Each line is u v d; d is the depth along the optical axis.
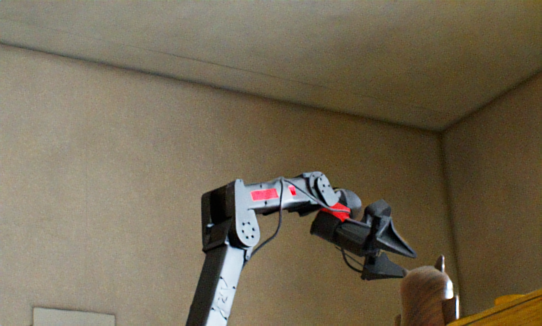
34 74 4.207
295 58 4.420
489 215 4.785
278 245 4.487
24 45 4.202
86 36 4.166
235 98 4.644
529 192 4.592
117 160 4.254
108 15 4.035
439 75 4.629
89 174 4.172
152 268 4.164
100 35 4.165
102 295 4.022
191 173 4.402
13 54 4.192
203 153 4.464
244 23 4.143
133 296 4.083
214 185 4.436
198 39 4.235
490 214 4.781
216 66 4.445
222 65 4.442
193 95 4.542
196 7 4.018
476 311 4.767
